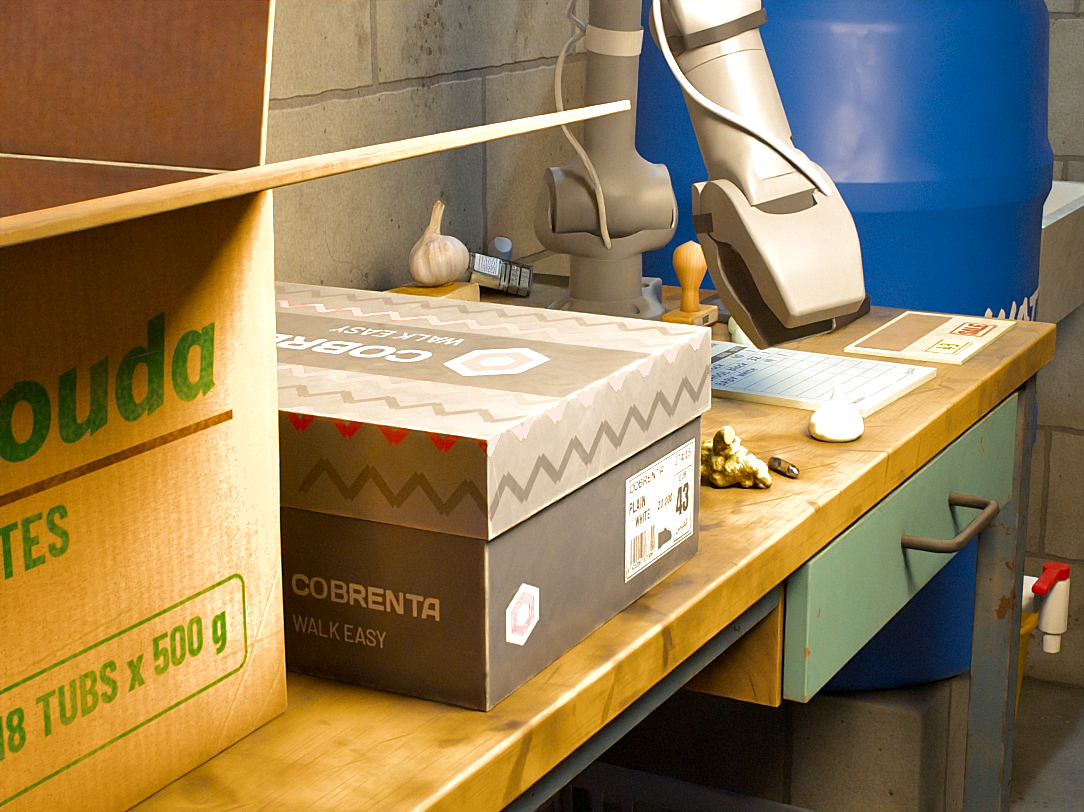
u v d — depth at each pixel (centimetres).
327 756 86.1
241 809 81.1
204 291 81.2
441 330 108.3
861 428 135.4
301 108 173.5
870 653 207.5
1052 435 306.4
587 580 98.9
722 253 138.3
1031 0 201.1
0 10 91.3
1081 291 277.8
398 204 189.7
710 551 112.8
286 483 92.5
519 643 92.8
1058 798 275.6
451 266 172.9
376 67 183.4
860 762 209.6
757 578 113.2
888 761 207.9
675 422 105.9
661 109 203.0
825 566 124.5
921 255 196.9
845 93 192.3
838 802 212.0
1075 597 310.5
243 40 84.8
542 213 170.0
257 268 84.2
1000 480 162.0
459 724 89.4
